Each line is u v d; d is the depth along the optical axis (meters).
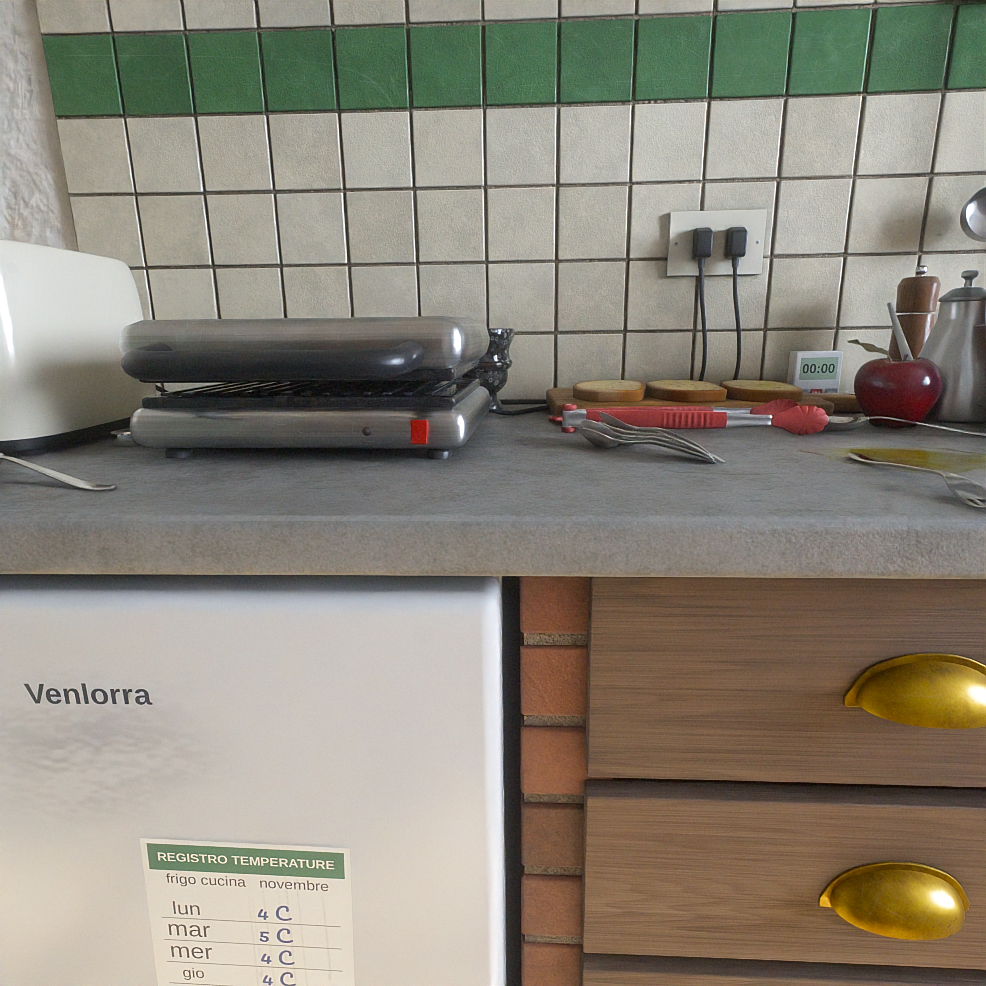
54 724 0.446
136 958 0.493
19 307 0.584
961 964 0.489
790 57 0.865
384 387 0.607
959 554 0.382
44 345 0.607
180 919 0.481
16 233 0.975
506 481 0.482
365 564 0.401
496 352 0.846
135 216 0.949
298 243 0.947
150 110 0.914
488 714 0.430
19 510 0.421
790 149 0.888
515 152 0.905
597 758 0.461
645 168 0.902
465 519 0.395
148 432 0.562
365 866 0.463
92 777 0.455
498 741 0.441
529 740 0.484
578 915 0.520
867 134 0.879
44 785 0.458
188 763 0.448
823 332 0.944
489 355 0.843
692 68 0.870
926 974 0.503
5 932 0.492
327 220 0.938
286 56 0.889
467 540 0.394
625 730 0.455
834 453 0.568
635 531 0.388
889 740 0.447
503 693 0.501
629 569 0.394
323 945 0.481
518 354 0.972
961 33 0.846
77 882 0.478
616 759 0.461
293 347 0.534
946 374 0.724
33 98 0.929
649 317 0.949
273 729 0.439
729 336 0.950
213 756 0.446
